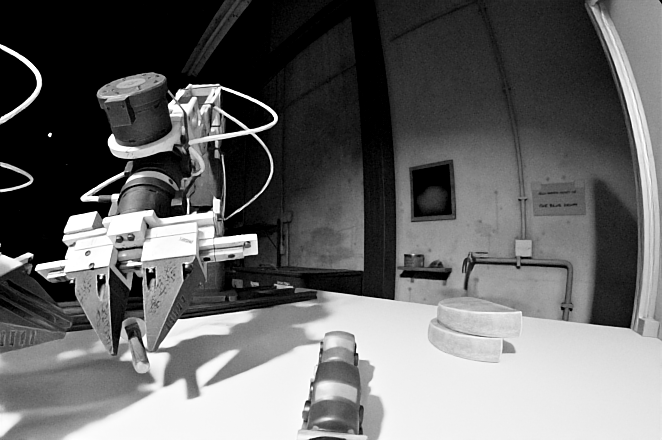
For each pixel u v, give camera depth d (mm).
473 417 141
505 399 154
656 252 194
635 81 168
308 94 2025
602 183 640
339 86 1747
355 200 1737
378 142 1389
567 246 793
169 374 217
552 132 773
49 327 121
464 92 1064
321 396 120
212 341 319
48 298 140
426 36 1147
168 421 148
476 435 123
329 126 1869
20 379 159
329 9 1555
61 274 174
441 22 1050
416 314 466
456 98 1107
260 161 2669
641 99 170
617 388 121
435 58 1143
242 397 187
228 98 3053
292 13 2107
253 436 140
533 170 876
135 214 178
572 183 743
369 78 1373
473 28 922
